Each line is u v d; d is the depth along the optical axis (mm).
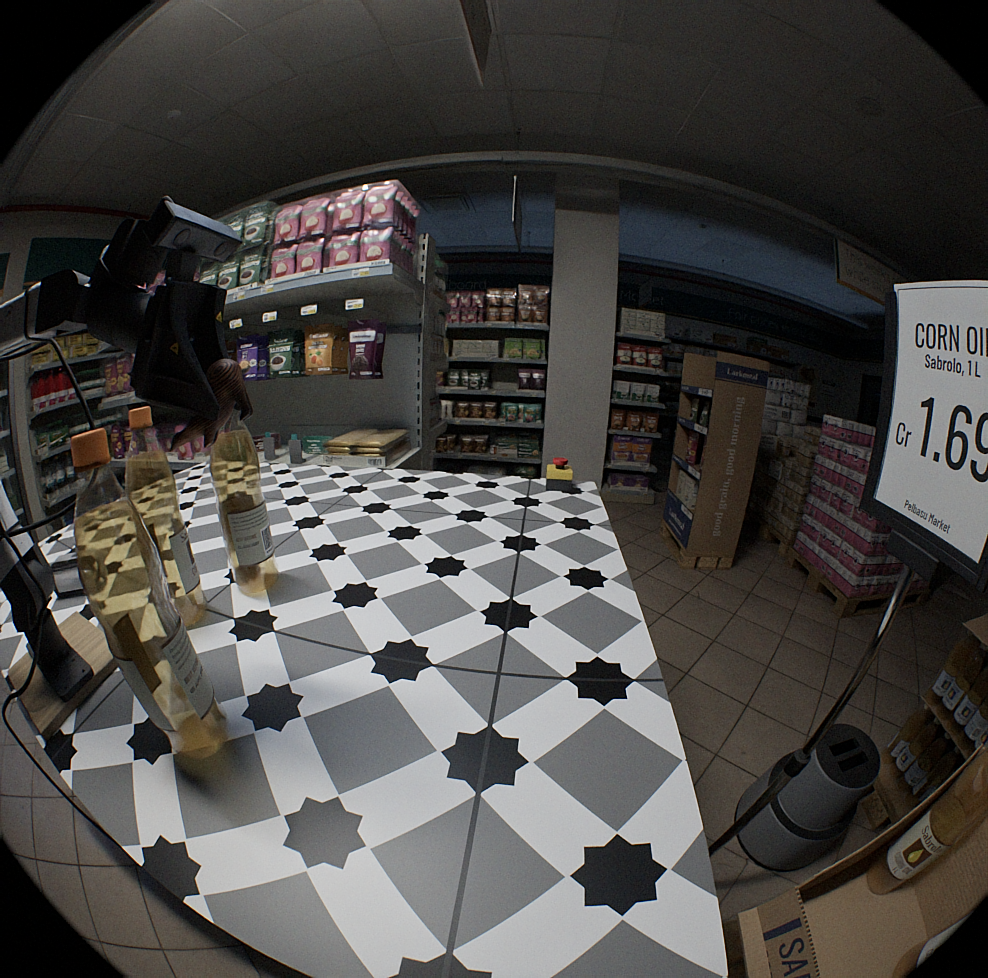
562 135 2053
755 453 2177
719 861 685
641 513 3469
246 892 119
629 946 121
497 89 1489
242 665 349
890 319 285
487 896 168
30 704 118
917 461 274
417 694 361
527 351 3382
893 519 311
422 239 1333
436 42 969
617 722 334
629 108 1564
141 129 666
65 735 137
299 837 185
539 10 724
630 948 120
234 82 782
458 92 1508
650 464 3780
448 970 105
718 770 1028
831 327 5669
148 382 205
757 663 1551
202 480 976
